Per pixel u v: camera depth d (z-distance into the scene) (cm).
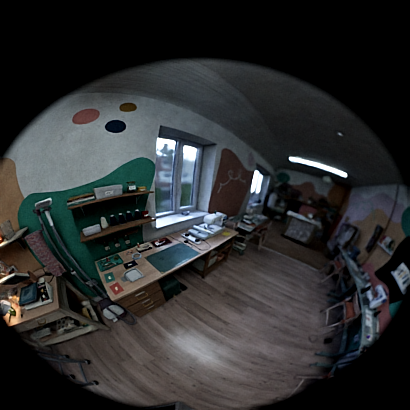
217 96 41.2
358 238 132.1
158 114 54.3
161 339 81.2
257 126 103.9
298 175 352.4
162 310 119.0
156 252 118.0
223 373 40.6
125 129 50.3
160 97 35.3
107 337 64.2
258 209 393.1
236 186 222.7
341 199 255.5
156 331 90.2
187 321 108.4
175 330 95.1
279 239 320.9
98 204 76.2
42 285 30.4
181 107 57.9
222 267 203.0
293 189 399.9
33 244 29.3
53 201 43.9
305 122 46.2
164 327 97.0
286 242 306.6
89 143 39.9
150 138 71.2
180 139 111.0
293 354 44.7
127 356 49.1
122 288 72.1
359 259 107.3
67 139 23.4
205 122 90.0
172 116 63.5
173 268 100.1
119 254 107.8
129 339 71.7
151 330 90.2
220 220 165.4
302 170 306.6
